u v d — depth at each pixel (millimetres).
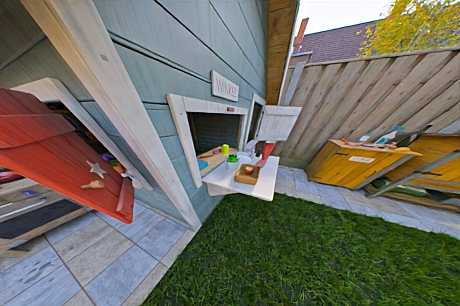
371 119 1298
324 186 1584
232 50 465
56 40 159
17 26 188
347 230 938
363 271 688
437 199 1221
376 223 1035
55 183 189
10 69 307
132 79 224
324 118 1464
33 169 168
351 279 664
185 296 580
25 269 681
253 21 523
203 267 714
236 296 603
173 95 293
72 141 277
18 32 197
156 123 299
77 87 237
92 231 906
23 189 651
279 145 1965
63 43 158
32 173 166
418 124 1184
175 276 648
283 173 1914
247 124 1055
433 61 928
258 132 1613
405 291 610
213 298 595
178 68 297
